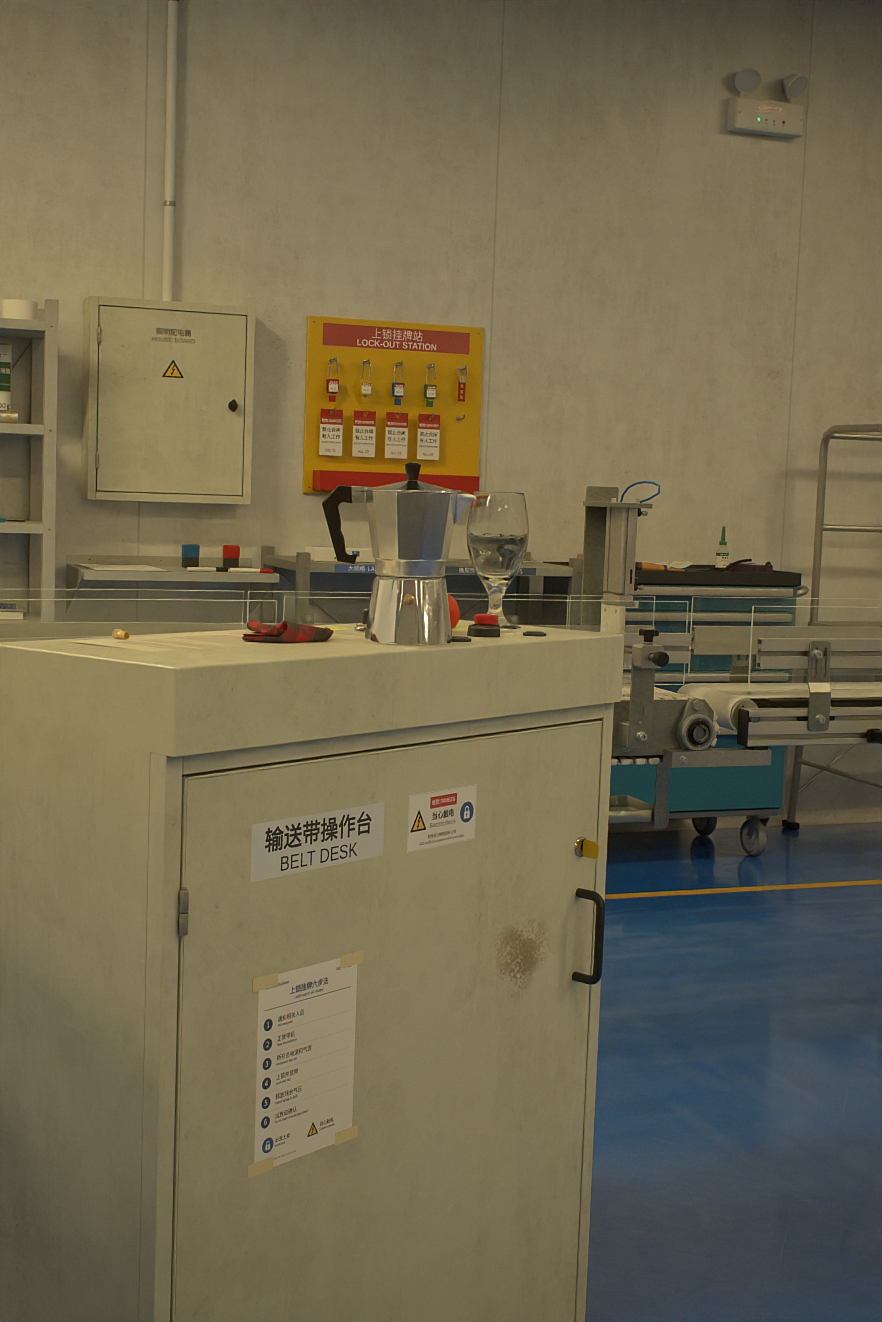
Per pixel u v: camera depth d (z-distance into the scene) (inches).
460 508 77.64
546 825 83.66
